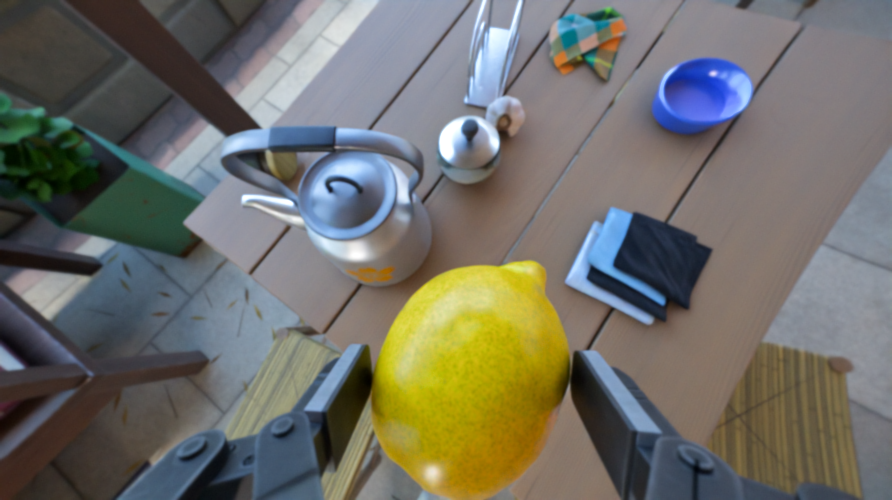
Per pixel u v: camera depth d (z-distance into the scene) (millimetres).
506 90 481
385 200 284
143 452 1015
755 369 605
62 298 1168
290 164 455
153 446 1016
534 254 412
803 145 416
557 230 417
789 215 396
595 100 459
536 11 506
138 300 1143
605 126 447
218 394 1036
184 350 1083
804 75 438
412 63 505
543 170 440
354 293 426
